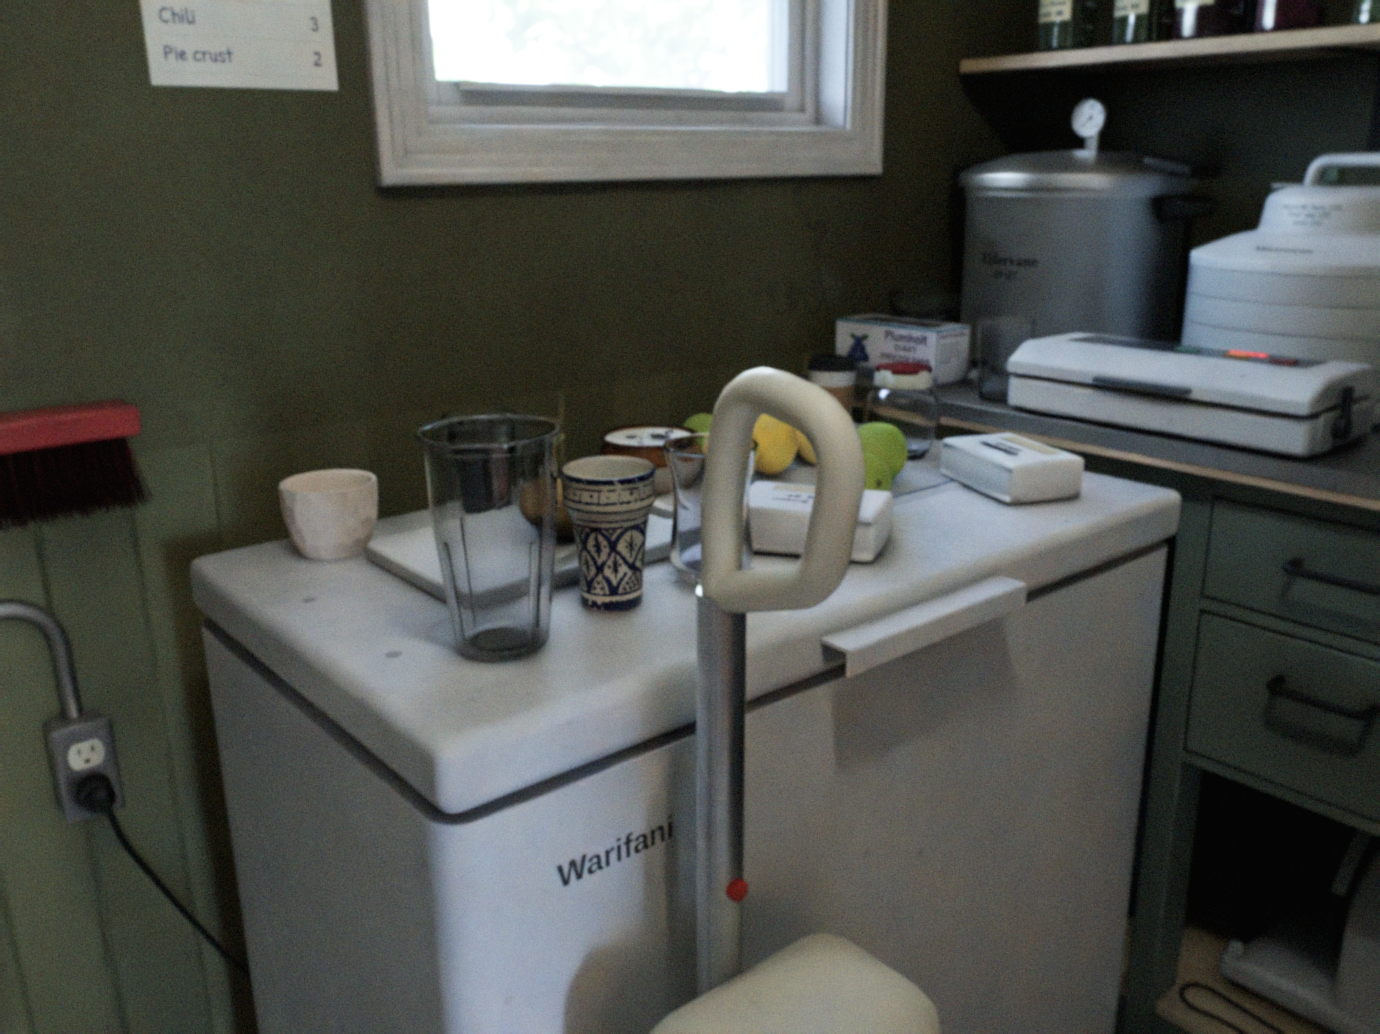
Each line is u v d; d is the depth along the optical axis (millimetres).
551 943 869
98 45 1115
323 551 1127
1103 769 1362
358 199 1308
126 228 1164
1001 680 1182
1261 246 1448
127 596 1241
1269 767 1367
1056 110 1988
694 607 1002
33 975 1263
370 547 1121
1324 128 1672
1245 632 1357
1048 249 1653
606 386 1580
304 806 1007
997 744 1203
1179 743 1453
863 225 1827
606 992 917
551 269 1486
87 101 1119
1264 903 1768
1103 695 1324
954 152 1926
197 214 1204
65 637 1192
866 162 1781
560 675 872
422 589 1052
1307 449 1243
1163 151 1859
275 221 1255
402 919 877
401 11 1281
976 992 1284
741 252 1680
